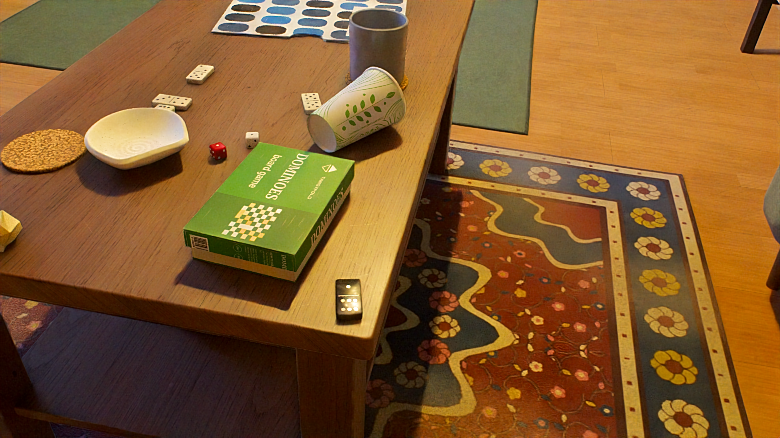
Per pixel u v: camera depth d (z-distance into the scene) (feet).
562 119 5.990
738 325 4.039
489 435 3.316
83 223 2.277
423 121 2.958
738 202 5.085
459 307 4.015
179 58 3.340
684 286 4.267
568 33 7.623
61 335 3.113
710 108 6.311
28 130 2.732
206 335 3.158
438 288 4.138
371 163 2.666
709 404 3.535
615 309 4.069
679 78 6.809
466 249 4.451
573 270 4.336
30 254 2.141
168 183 2.488
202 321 2.017
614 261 4.428
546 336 3.864
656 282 4.284
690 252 4.545
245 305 2.010
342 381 2.166
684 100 6.417
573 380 3.617
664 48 7.416
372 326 1.968
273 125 2.864
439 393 3.503
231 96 3.052
